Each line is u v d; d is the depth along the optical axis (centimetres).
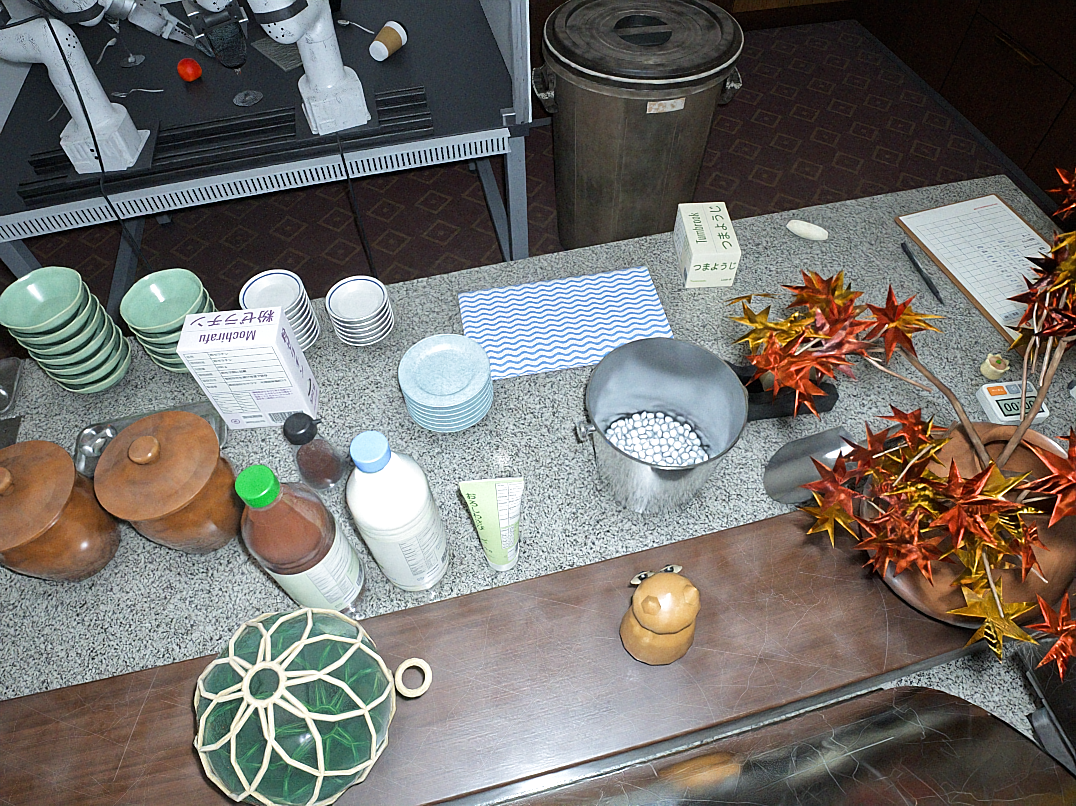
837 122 277.0
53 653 74.3
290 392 86.0
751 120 278.3
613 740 59.5
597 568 68.9
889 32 292.7
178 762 58.9
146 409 93.9
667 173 189.0
